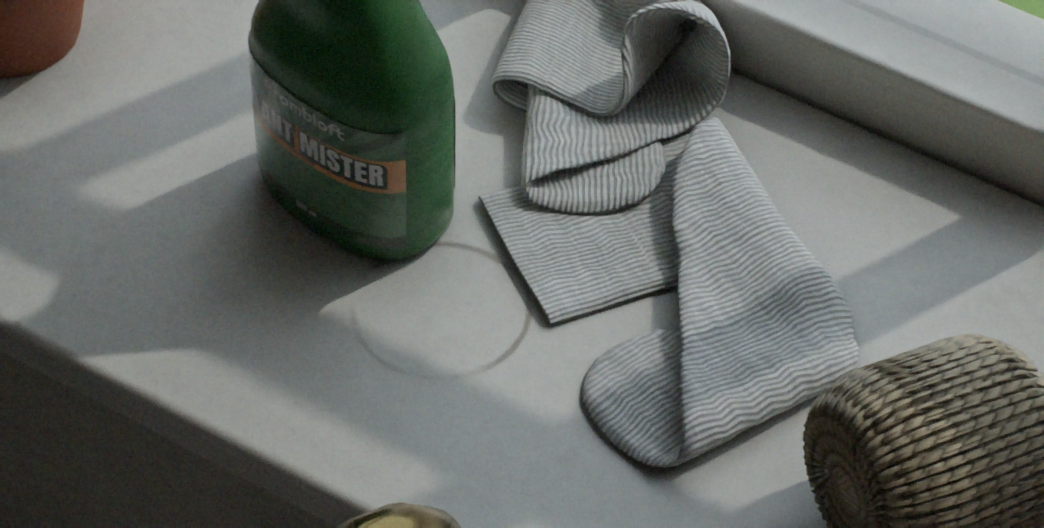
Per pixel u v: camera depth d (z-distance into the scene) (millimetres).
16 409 1128
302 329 1030
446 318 1035
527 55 1096
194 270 1047
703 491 986
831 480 946
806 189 1081
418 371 1018
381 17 972
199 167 1081
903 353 947
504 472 989
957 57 1084
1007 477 917
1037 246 1064
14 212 1064
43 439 1134
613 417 1001
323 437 997
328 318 1033
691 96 1099
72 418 1106
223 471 1067
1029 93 1072
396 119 990
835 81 1099
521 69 1091
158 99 1105
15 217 1063
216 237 1058
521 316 1036
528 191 1064
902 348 1030
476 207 1071
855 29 1092
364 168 1010
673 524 976
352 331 1030
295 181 1042
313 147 1018
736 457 996
